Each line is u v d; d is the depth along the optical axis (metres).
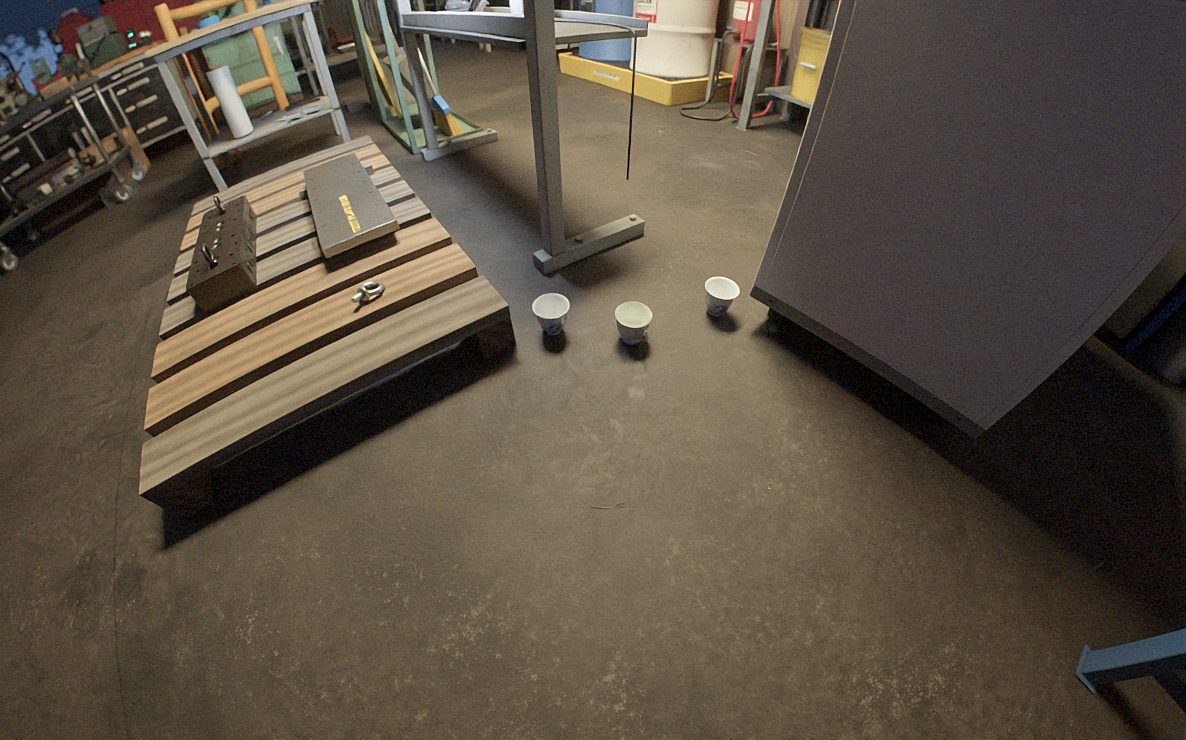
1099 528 0.591
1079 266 0.412
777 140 2.002
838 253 0.741
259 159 2.075
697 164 1.729
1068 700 0.389
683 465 0.783
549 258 1.157
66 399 0.849
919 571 0.609
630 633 0.583
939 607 0.560
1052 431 0.780
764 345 0.995
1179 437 0.704
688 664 0.547
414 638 0.568
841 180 0.659
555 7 3.584
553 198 1.028
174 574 0.581
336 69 4.174
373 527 0.692
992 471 0.727
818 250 0.772
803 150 0.682
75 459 0.717
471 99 2.533
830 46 0.539
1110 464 0.691
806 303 0.861
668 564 0.657
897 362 0.756
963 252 0.554
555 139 0.915
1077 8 0.258
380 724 0.473
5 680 0.323
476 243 1.303
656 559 0.663
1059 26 0.288
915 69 0.466
